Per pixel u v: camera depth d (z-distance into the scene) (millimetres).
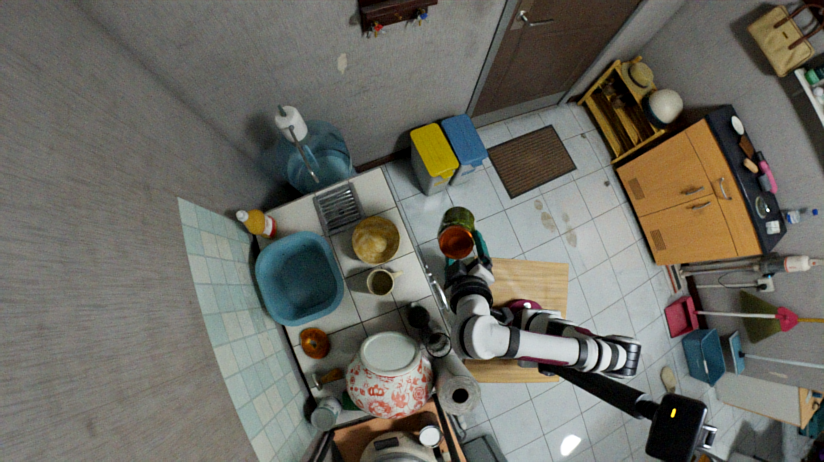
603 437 1528
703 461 1216
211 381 489
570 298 1721
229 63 714
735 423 1465
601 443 1519
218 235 754
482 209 1830
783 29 583
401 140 1688
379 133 1509
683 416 270
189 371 443
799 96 668
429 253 1780
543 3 905
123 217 415
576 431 1547
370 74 1034
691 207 1292
